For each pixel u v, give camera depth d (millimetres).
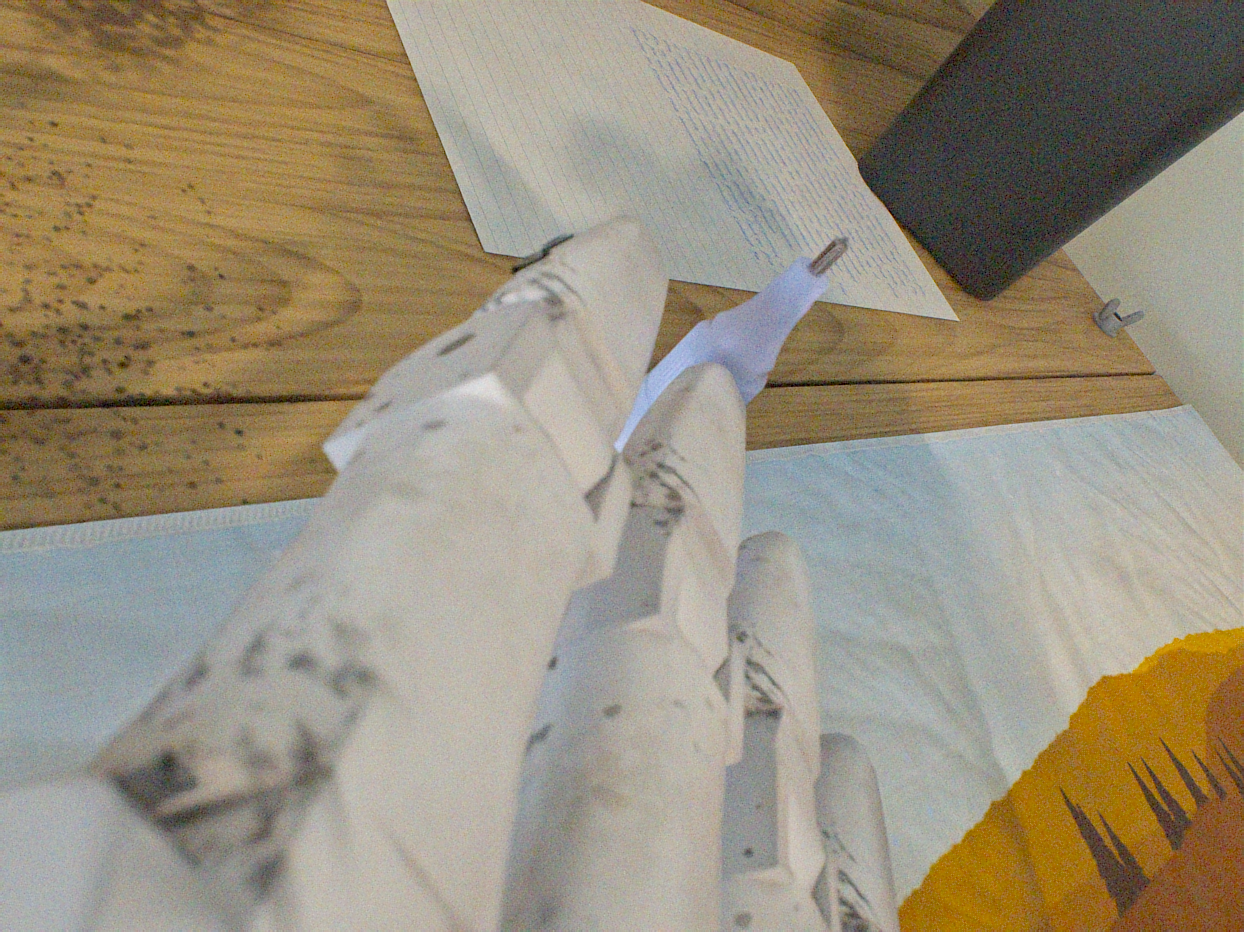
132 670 163
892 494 342
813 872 71
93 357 195
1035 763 298
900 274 469
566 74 386
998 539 369
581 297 63
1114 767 322
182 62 261
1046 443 450
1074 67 437
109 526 174
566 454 54
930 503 354
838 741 97
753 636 84
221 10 284
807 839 71
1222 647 430
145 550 175
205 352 211
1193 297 960
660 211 366
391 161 289
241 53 277
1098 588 393
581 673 55
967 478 383
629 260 76
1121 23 420
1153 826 315
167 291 214
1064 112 446
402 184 285
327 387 225
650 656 56
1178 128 426
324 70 295
